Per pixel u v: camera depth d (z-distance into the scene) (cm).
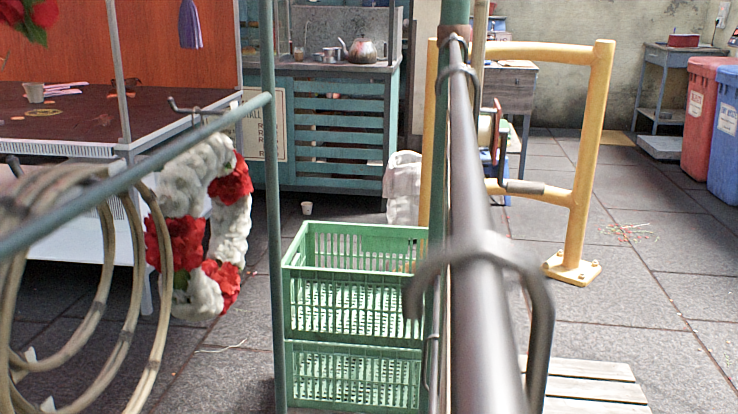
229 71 327.2
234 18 315.2
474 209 18.4
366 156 346.8
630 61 559.0
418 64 458.2
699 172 418.3
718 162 385.0
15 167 57.3
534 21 557.9
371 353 164.7
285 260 161.9
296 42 354.3
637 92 567.5
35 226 45.9
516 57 264.3
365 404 170.3
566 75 570.6
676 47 496.4
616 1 543.1
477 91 49.5
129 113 262.2
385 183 308.8
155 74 333.1
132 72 334.3
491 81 386.1
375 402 175.3
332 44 352.0
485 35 101.5
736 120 361.1
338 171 352.2
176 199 82.9
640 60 557.5
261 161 356.3
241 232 106.1
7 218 51.1
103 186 55.1
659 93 508.7
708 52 491.8
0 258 42.0
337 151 348.0
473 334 11.7
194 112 89.1
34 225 46.0
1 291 47.6
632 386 186.4
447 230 39.4
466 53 82.0
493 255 14.4
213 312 93.7
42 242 250.8
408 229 186.0
